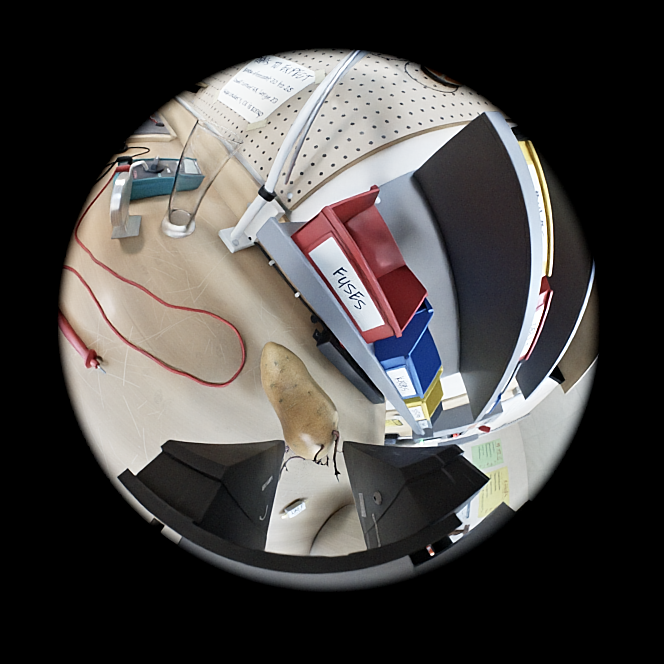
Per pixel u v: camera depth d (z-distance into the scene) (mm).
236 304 190
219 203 193
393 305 165
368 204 151
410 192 160
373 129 96
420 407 202
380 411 467
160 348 88
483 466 763
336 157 143
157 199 78
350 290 113
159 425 57
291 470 145
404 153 123
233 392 144
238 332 177
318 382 275
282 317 261
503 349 106
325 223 87
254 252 249
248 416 145
